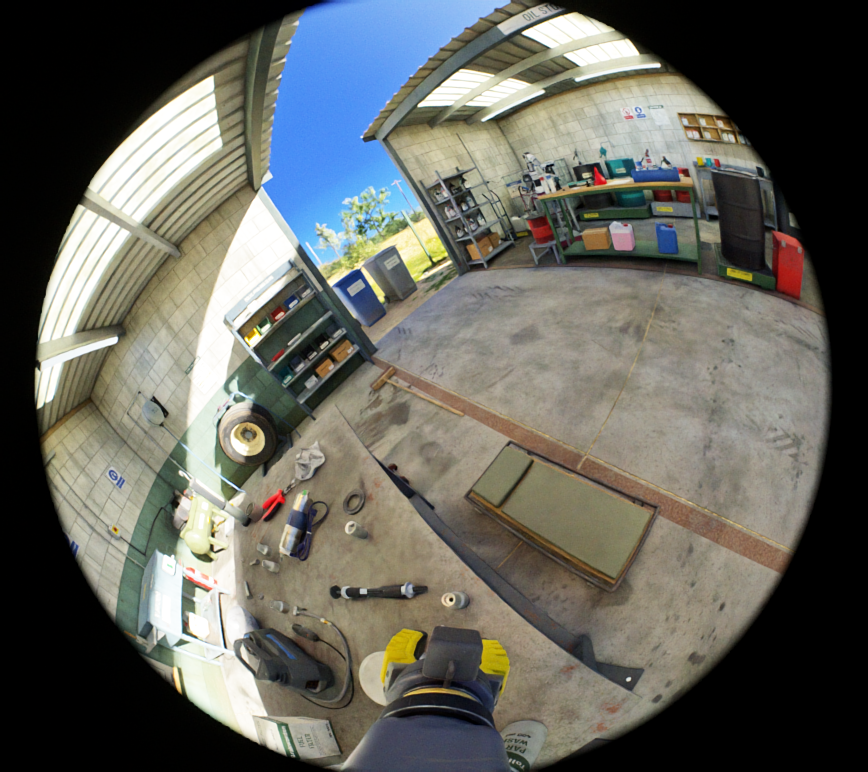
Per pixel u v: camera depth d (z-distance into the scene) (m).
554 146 3.350
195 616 0.951
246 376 2.672
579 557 0.778
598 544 0.772
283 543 0.518
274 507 0.705
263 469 2.770
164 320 1.854
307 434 0.980
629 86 1.175
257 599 0.452
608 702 0.083
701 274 1.417
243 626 0.363
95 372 1.194
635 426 1.111
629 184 1.430
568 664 0.168
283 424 3.086
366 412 2.551
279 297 2.672
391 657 0.089
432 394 2.226
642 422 1.098
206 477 2.531
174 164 0.685
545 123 2.998
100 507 0.754
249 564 0.571
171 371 2.047
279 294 2.662
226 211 1.929
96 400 1.272
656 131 1.600
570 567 0.777
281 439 2.990
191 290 1.990
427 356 2.749
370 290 4.390
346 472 0.691
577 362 1.651
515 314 2.500
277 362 2.614
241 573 0.551
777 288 0.659
